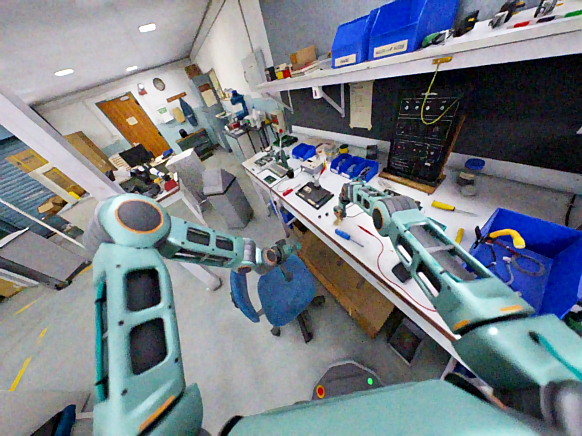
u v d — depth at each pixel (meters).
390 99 1.073
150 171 2.266
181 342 1.574
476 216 0.737
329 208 1.032
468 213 0.744
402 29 0.612
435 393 0.161
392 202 0.398
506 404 0.186
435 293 0.587
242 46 2.196
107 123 4.403
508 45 0.452
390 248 0.746
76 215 3.157
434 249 0.297
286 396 1.126
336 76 0.918
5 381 1.816
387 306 1.131
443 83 0.838
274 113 2.199
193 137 5.680
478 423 0.133
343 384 0.907
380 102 1.133
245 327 1.506
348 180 1.173
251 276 1.863
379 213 0.414
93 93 4.068
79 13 1.543
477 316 0.208
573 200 0.664
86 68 2.823
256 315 0.871
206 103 4.356
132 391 0.187
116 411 0.175
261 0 1.532
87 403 1.438
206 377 1.327
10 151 3.706
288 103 2.004
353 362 0.956
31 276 2.526
